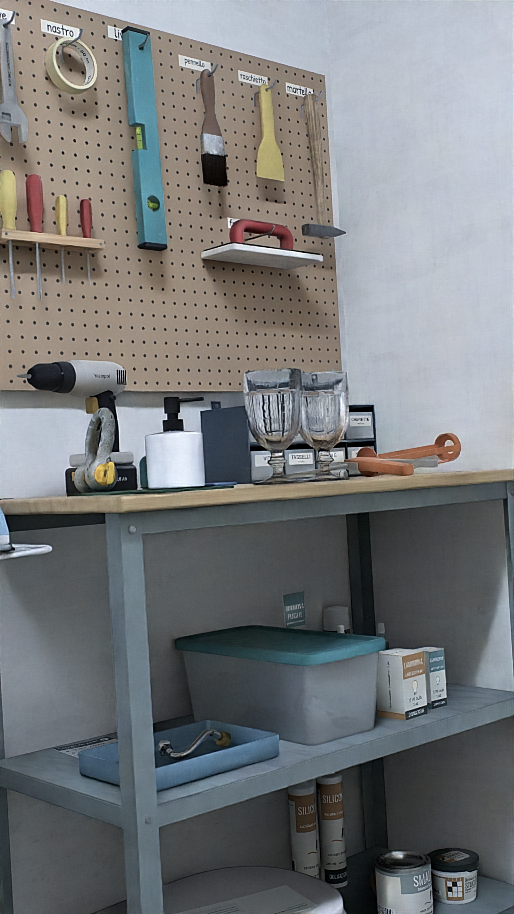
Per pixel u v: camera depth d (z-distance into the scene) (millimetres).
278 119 2302
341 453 2216
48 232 1926
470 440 2199
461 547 2225
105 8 2053
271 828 2233
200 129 2162
